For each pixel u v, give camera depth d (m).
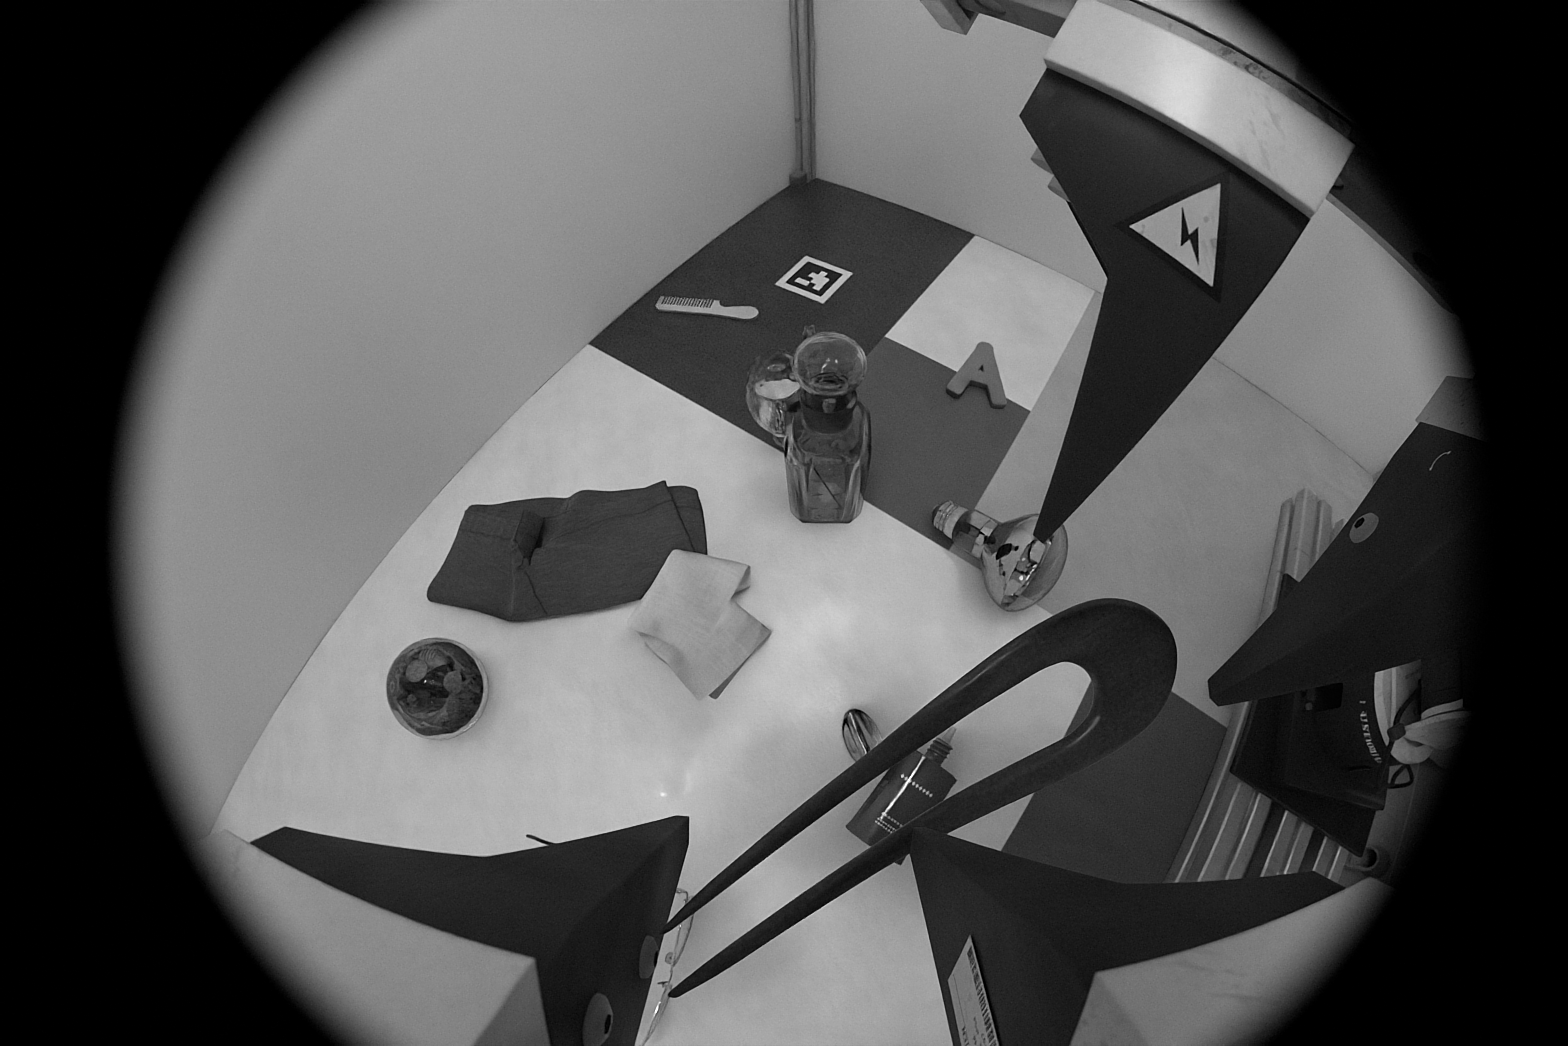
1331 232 0.297
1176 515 0.415
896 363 0.490
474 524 0.420
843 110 0.527
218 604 0.273
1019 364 0.488
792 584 0.401
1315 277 0.340
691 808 0.335
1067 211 0.479
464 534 0.417
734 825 0.330
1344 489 0.421
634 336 0.518
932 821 0.092
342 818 0.321
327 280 0.255
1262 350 0.442
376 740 0.351
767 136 0.539
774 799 0.337
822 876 0.314
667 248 0.530
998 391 0.463
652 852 0.061
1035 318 0.515
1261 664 0.063
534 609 0.376
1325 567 0.061
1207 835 0.282
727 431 0.462
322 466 0.323
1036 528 0.082
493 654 0.383
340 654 0.382
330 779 0.335
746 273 0.553
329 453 0.324
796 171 0.620
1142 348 0.057
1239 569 0.391
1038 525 0.081
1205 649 0.364
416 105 0.231
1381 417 0.375
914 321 0.513
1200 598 0.382
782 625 0.388
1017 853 0.314
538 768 0.346
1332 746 0.258
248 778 0.327
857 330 0.509
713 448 0.455
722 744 0.353
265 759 0.337
